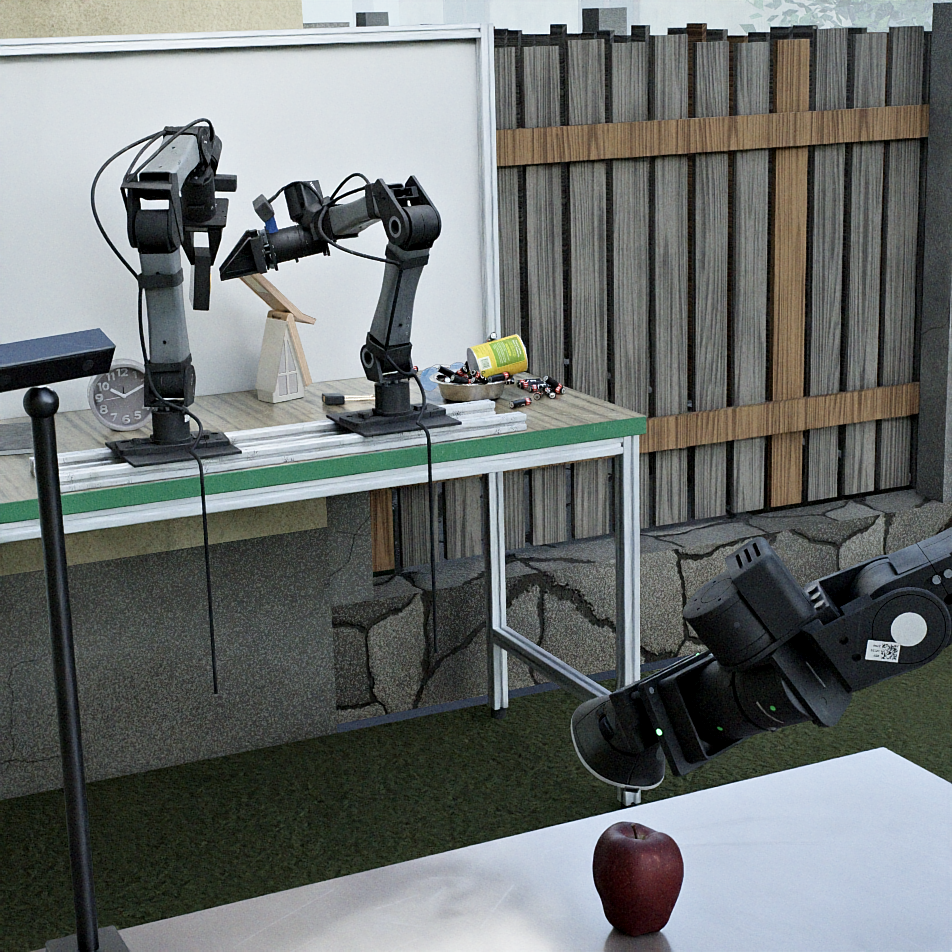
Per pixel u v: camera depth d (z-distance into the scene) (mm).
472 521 4420
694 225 4515
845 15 15723
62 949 1558
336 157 3825
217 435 3246
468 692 4356
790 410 4717
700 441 4620
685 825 1785
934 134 4695
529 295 4354
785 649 1241
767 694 1249
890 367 4856
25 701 3854
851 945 1552
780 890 1651
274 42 3685
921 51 4681
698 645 4612
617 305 4462
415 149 3896
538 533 4506
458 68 3898
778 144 4529
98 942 1557
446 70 3888
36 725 3875
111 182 3635
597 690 3800
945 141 4660
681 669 1323
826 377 4774
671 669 1317
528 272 4340
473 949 1563
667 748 1295
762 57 4486
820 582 1281
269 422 3550
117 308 3695
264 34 3672
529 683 4423
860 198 4699
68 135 3580
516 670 4400
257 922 1620
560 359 4427
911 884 1655
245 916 1631
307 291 3861
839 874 1678
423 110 3885
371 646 4219
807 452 4810
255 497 3228
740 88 4478
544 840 1762
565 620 4428
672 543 4567
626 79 4341
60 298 3642
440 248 3970
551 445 3441
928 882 1658
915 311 4969
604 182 4375
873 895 1637
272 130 3753
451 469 3382
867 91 4637
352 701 4229
